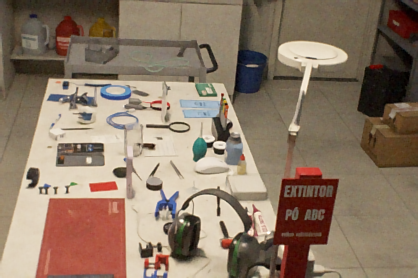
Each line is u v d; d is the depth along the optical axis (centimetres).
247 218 157.5
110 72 283.2
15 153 380.5
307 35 522.7
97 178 202.3
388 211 355.3
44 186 195.3
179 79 455.8
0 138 396.2
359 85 532.9
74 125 235.3
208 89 274.4
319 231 137.1
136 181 202.6
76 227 176.8
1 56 432.0
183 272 163.5
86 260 164.1
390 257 316.1
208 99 267.9
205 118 250.3
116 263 164.0
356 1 515.8
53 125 232.8
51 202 187.1
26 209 183.4
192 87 278.6
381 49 529.6
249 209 193.1
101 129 234.1
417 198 370.9
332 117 467.7
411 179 391.4
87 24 488.6
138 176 204.5
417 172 400.2
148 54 310.3
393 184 383.8
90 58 294.9
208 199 196.3
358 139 437.1
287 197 132.3
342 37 527.5
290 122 453.5
